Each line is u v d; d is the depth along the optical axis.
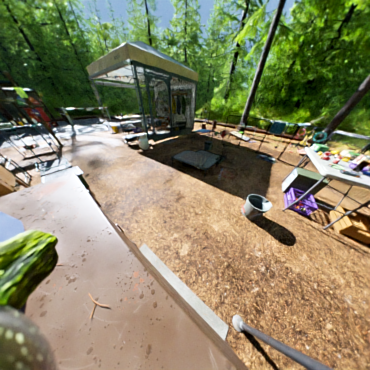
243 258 0.992
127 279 0.132
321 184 1.413
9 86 5.999
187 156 2.356
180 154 2.443
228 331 0.638
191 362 0.086
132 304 0.114
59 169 1.807
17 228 0.157
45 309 0.104
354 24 4.070
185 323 0.105
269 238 1.153
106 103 12.075
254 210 1.198
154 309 0.112
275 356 0.561
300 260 0.975
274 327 0.650
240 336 0.621
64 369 0.079
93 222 0.193
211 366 0.085
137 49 2.117
